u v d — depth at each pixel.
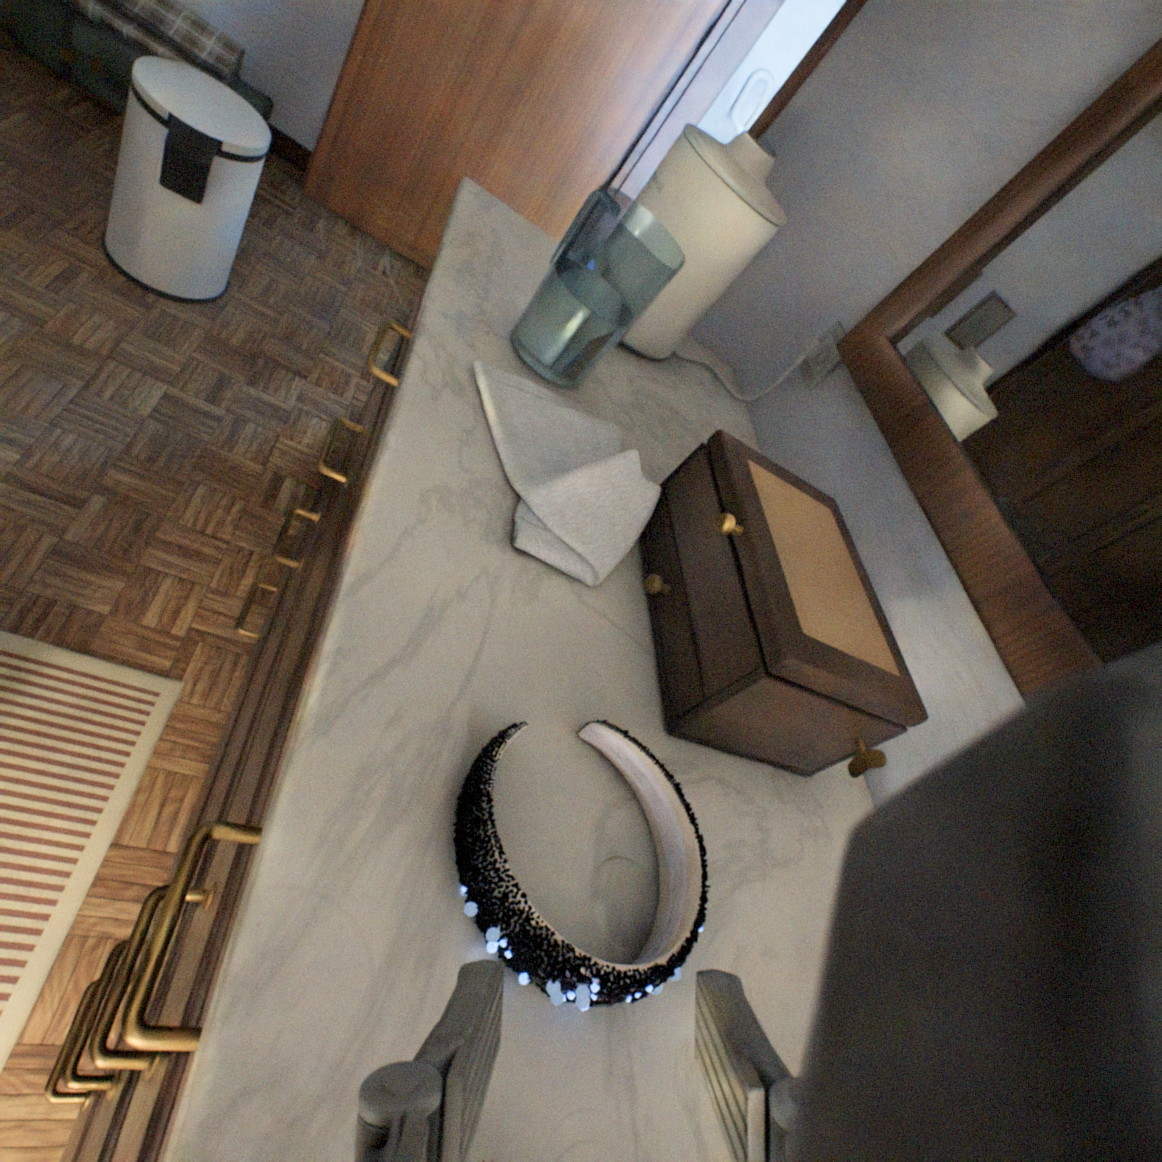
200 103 1.358
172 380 1.461
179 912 0.330
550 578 0.500
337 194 2.195
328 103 2.144
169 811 1.007
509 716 0.403
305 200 2.195
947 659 0.607
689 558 0.525
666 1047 0.343
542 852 0.364
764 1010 0.394
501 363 0.636
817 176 1.124
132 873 0.938
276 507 1.438
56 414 1.255
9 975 0.807
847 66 1.182
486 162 2.150
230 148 1.372
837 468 0.819
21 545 1.091
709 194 0.705
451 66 1.950
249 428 1.515
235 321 1.682
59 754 0.960
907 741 0.609
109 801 0.964
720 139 2.261
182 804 1.022
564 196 2.244
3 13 1.784
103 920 0.892
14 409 1.212
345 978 0.275
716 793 0.476
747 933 0.419
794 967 0.427
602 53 1.949
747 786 0.501
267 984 0.258
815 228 1.068
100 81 1.813
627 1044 0.332
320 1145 0.241
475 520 0.486
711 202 0.708
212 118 1.357
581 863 0.375
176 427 1.399
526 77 1.982
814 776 0.561
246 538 1.351
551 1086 0.299
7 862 0.862
